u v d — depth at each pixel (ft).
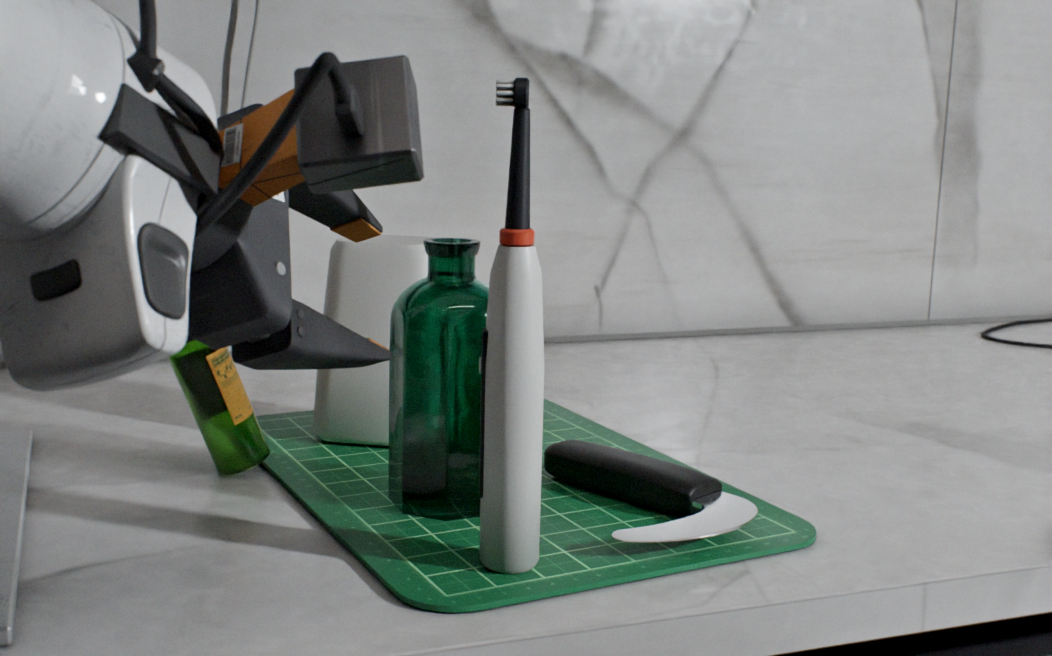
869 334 4.081
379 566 1.882
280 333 1.598
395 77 1.400
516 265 1.780
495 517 1.845
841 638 1.875
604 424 2.819
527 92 1.746
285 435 2.607
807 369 3.491
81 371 1.299
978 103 4.215
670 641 1.762
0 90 1.139
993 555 2.036
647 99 3.766
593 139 3.726
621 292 3.856
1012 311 4.440
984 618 1.974
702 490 2.138
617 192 3.787
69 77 1.211
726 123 3.879
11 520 1.995
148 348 1.271
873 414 2.982
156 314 1.277
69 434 2.617
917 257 4.243
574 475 2.287
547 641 1.689
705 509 2.072
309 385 3.130
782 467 2.513
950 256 4.293
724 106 3.865
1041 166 4.364
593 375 3.337
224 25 3.281
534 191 3.688
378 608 1.756
